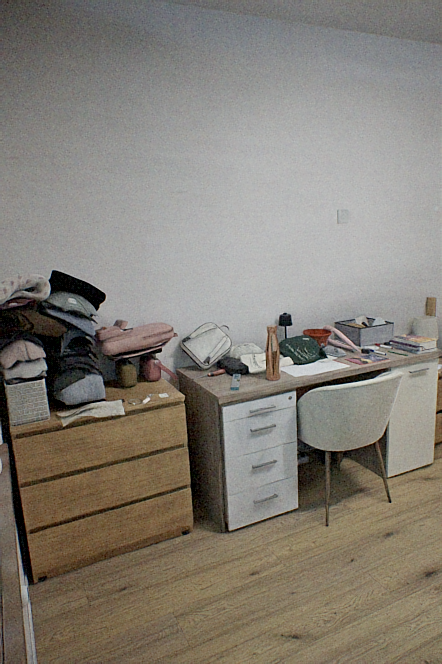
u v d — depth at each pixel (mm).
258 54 2784
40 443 2121
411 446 3017
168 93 2604
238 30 2710
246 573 2247
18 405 2093
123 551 2420
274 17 2770
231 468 2465
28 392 2105
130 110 2534
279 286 3112
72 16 2345
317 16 2787
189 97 2656
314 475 3094
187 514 2509
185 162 2708
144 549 2456
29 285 2127
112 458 2278
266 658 1798
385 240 3425
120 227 2615
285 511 2667
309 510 2717
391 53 3177
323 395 2386
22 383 2085
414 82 3298
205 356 2780
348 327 3211
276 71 2850
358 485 2948
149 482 2383
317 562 2295
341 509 2710
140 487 2366
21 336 2121
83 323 2297
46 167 2409
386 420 2563
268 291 3083
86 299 2364
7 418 2532
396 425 2928
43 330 2161
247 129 2834
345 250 3289
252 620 1975
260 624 1953
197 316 2900
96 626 1987
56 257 2501
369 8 2719
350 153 3173
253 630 1926
